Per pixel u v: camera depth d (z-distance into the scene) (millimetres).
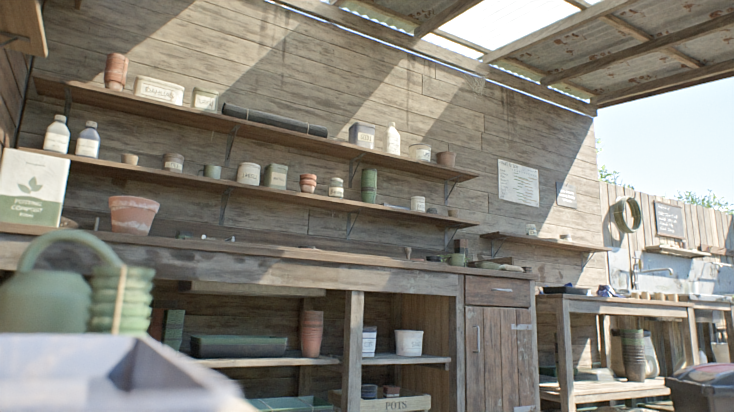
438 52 3283
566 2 2843
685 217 4835
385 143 2827
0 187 1470
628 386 2704
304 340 2027
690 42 3156
